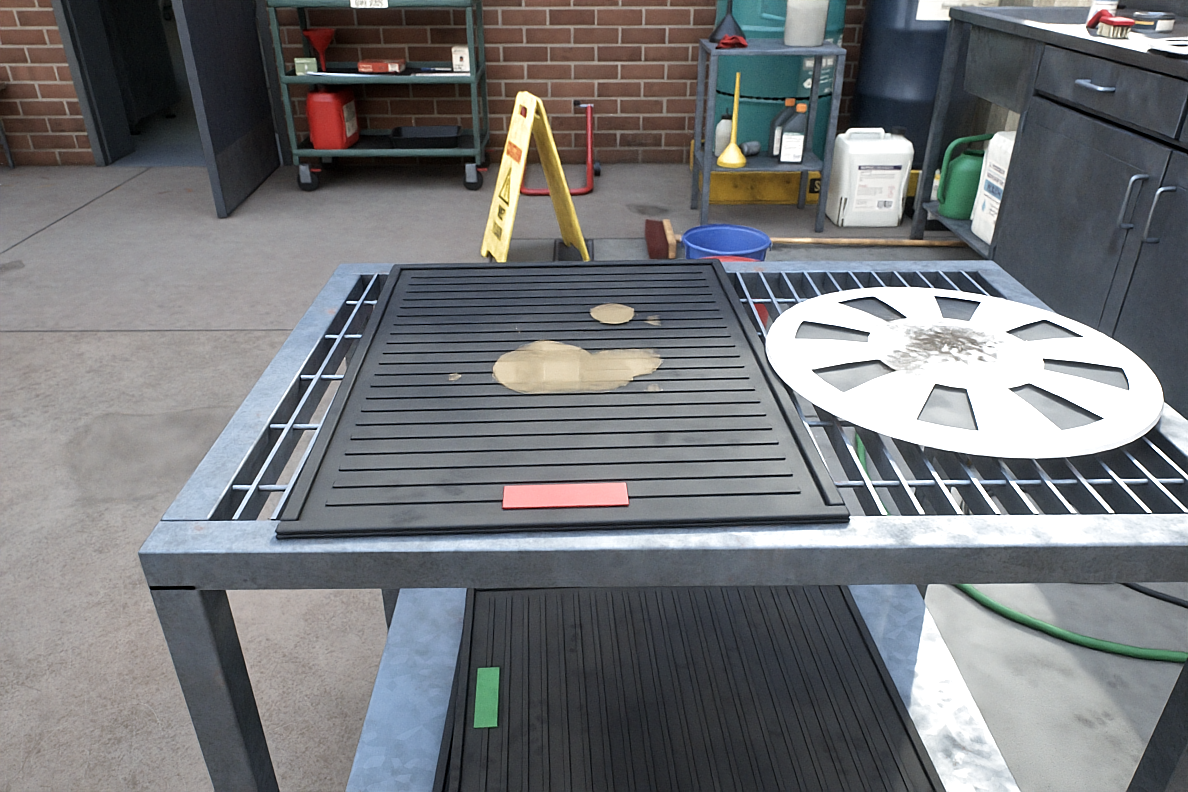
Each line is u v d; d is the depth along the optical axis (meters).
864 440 0.813
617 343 0.945
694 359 0.911
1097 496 0.701
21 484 2.014
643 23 4.332
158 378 2.481
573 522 0.658
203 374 2.503
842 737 1.075
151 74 5.434
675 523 0.663
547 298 1.059
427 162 4.653
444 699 1.156
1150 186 2.026
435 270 1.144
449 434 0.774
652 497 0.692
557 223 3.753
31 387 2.434
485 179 4.396
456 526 0.654
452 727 1.094
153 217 3.836
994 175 2.909
